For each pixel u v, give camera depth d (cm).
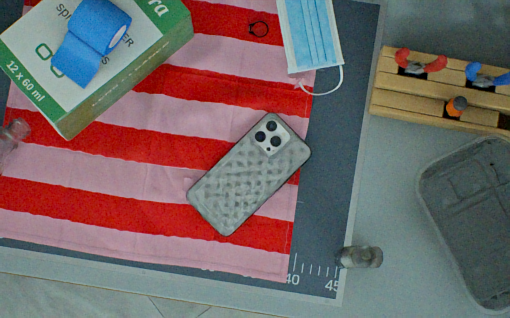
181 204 163.5
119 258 163.0
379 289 162.7
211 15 165.8
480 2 166.2
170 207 163.5
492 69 159.5
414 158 164.3
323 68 165.3
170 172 163.9
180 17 152.2
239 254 163.0
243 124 164.4
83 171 163.9
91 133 164.3
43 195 163.6
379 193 163.8
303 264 163.0
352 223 163.5
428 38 165.7
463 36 165.7
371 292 162.7
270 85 164.9
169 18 152.2
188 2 165.9
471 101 159.1
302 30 165.5
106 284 162.7
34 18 152.1
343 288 162.7
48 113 151.3
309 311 162.4
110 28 146.5
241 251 163.0
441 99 160.7
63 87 151.4
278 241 163.1
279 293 162.6
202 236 163.2
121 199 163.6
